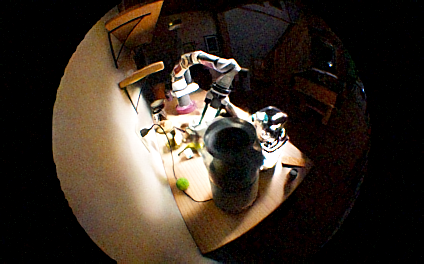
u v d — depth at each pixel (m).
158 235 0.161
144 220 0.158
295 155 0.466
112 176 0.145
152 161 0.440
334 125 1.571
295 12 2.586
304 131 1.696
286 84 3.280
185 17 1.897
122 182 0.168
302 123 1.847
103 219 0.069
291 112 2.148
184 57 0.495
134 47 0.834
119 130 0.253
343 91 1.060
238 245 0.792
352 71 2.261
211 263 0.234
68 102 0.066
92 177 0.093
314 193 0.936
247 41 2.986
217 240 0.287
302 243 0.539
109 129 0.199
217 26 2.337
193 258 0.188
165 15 1.644
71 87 0.070
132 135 0.342
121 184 0.161
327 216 0.611
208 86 2.827
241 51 3.119
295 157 0.445
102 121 0.176
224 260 0.364
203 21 2.141
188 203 0.411
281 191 0.369
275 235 0.767
